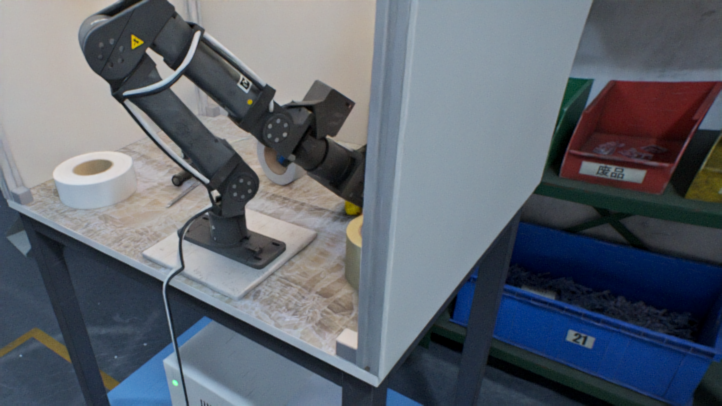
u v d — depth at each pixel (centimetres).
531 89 75.4
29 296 232.9
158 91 65.6
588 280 186.8
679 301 173.8
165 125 73.5
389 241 53.8
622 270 178.8
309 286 79.9
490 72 59.8
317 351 69.5
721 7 147.1
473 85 57.0
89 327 212.6
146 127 70.9
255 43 127.6
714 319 157.3
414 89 46.0
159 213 102.3
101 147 126.4
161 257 87.6
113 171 106.8
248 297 78.8
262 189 107.5
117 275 241.0
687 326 170.5
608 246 177.8
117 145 129.7
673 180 133.9
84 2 112.6
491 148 69.5
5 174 107.4
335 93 79.5
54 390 186.4
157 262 87.5
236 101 75.0
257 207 101.4
